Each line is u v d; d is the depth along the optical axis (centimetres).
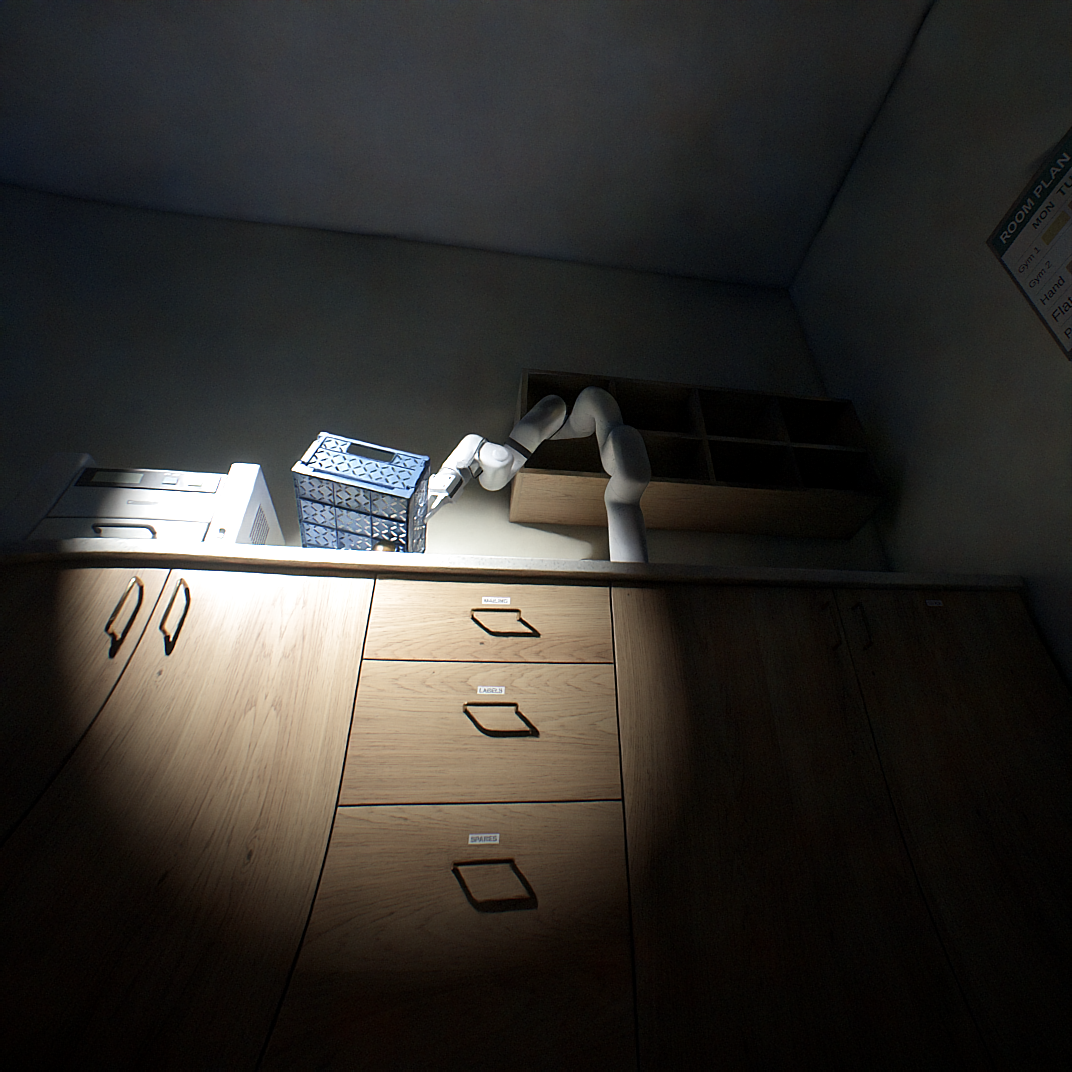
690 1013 103.6
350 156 260.8
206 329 235.9
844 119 261.8
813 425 247.9
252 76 234.5
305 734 115.7
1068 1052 115.7
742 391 231.5
